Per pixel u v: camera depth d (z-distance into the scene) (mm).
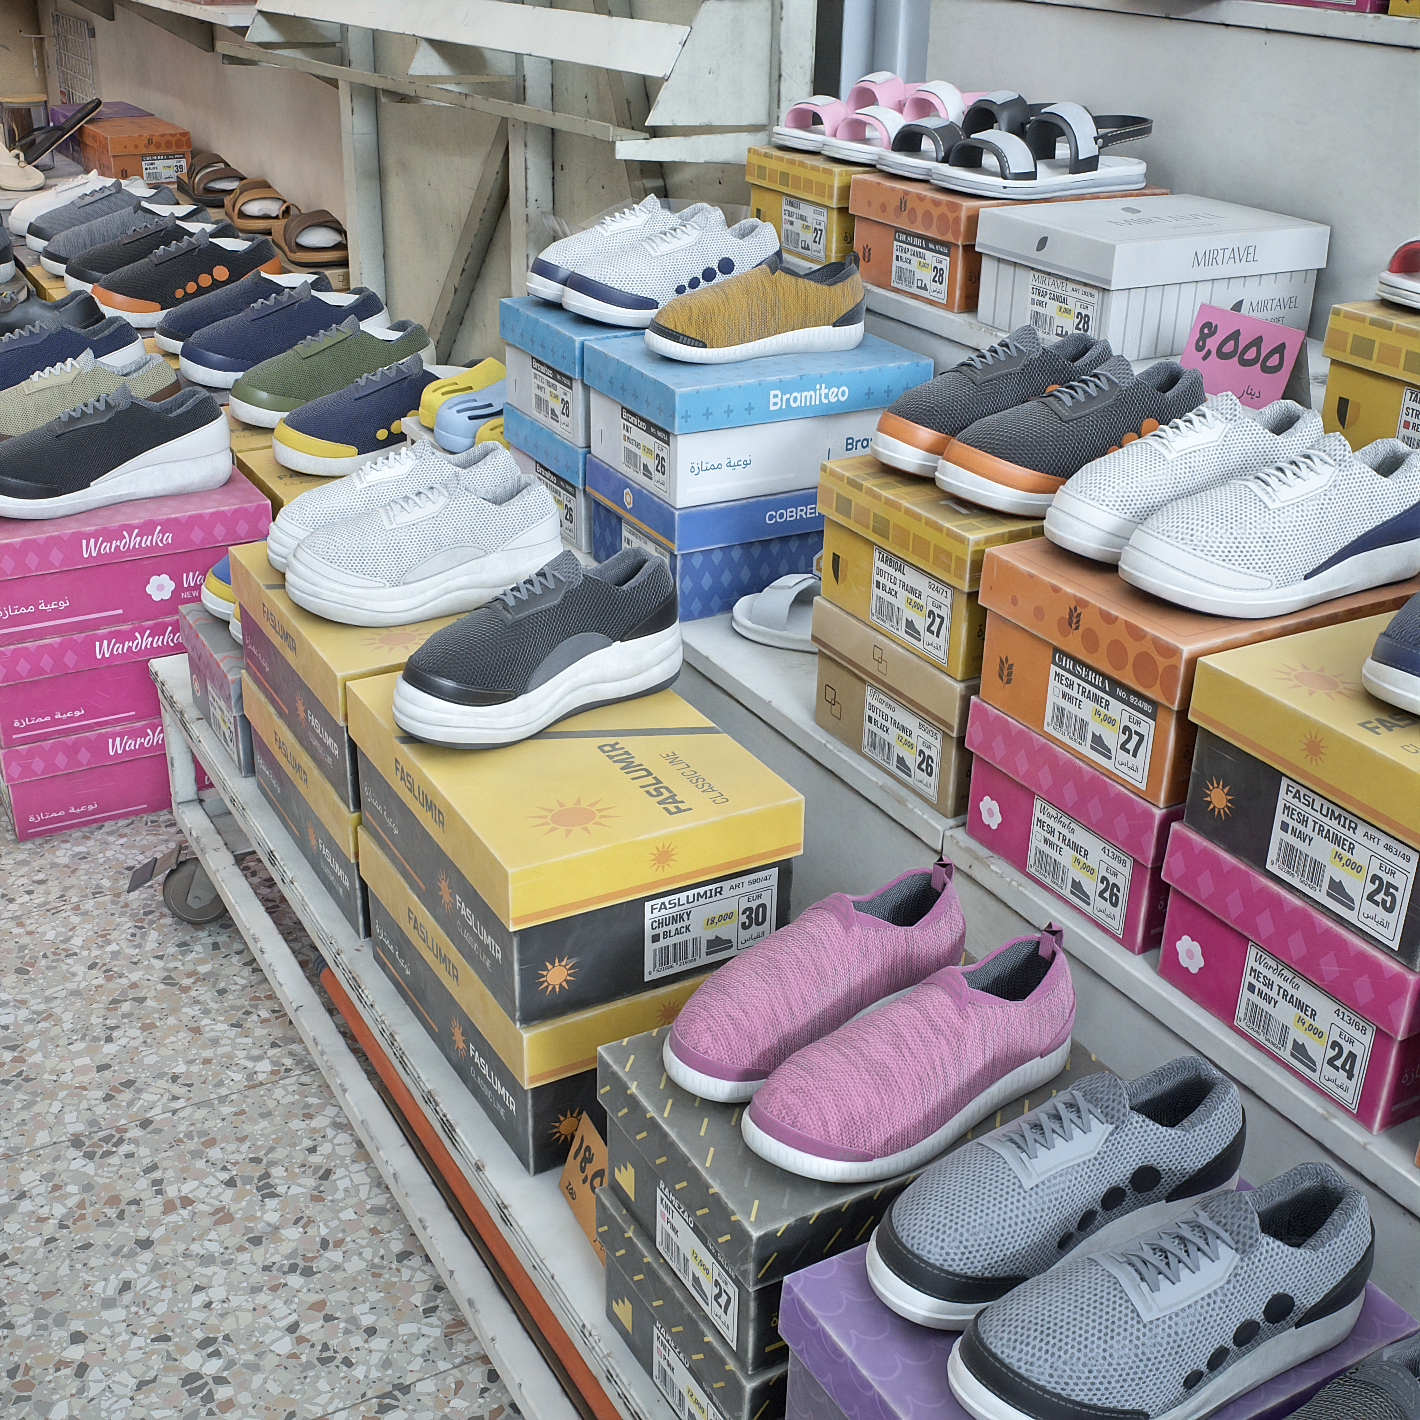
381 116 2614
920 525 1034
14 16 5170
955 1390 679
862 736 1144
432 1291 1378
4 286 2970
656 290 1419
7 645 1900
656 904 1051
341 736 1252
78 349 2277
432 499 1295
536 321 1458
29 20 5194
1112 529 936
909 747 1098
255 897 1665
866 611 1111
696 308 1315
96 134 3680
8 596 1880
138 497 1974
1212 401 984
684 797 1066
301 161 3190
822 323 1361
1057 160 1395
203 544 1963
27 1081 1601
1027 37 1518
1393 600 927
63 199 3365
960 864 1055
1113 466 949
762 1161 827
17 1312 1343
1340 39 1231
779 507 1345
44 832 2003
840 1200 804
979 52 1577
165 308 2714
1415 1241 794
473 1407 1273
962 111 1478
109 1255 1403
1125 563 902
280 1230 1436
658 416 1295
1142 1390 662
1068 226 1226
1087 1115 749
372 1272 1395
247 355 2389
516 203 2258
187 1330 1333
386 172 2643
